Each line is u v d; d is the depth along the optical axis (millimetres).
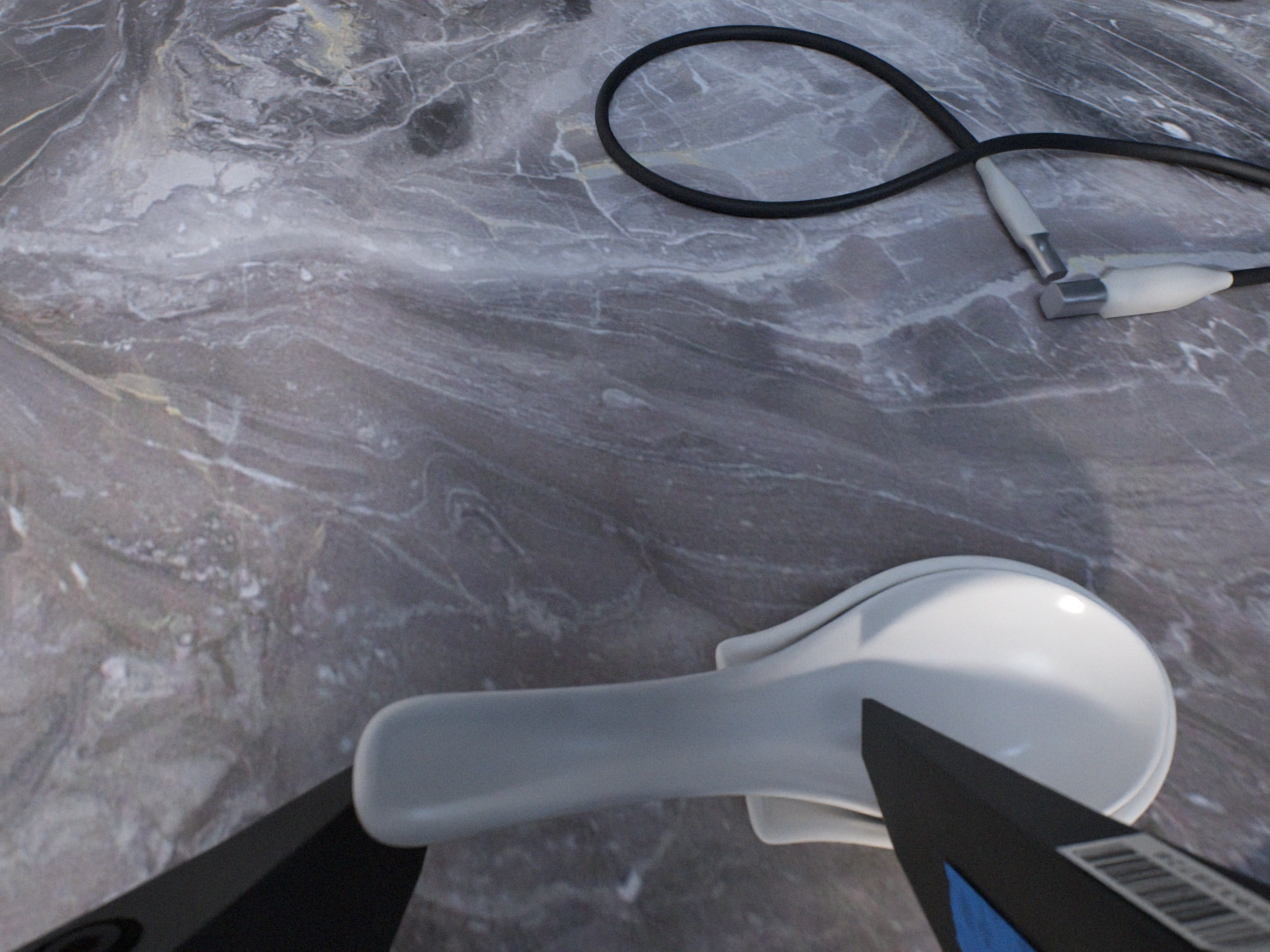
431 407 166
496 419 164
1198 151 200
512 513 151
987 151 192
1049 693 122
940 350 172
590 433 161
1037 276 184
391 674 135
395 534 149
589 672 134
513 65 235
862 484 154
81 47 245
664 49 234
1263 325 174
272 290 186
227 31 249
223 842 71
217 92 230
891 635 124
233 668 136
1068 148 200
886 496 152
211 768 127
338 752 128
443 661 136
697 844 119
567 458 158
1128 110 218
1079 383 166
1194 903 53
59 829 122
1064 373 168
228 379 171
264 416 165
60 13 256
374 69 236
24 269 191
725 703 102
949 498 152
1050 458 156
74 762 128
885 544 146
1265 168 196
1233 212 194
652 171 201
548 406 165
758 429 161
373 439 162
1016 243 186
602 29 245
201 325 180
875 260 187
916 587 123
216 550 148
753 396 166
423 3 256
